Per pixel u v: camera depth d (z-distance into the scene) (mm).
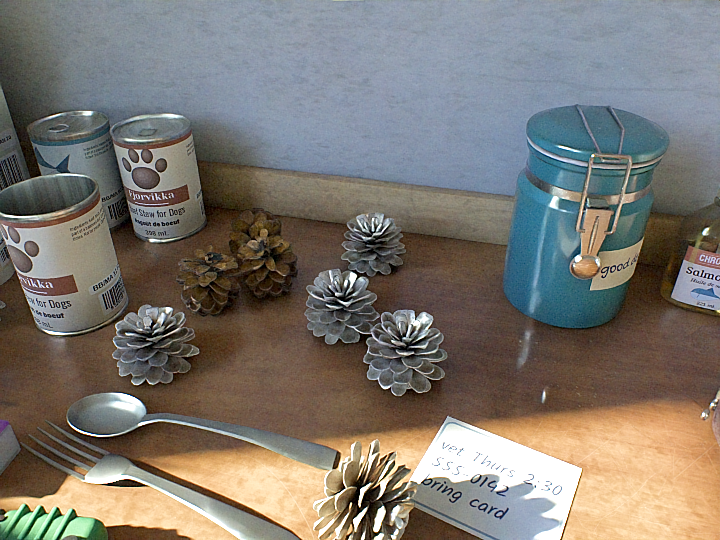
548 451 379
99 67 629
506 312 502
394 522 296
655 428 394
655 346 464
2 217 420
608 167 404
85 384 430
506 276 506
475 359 452
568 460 373
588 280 451
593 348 463
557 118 438
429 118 562
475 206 580
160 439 388
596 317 473
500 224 583
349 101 574
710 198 530
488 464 370
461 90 540
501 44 510
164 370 420
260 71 583
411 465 370
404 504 314
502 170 570
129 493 353
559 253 446
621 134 408
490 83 530
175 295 524
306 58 563
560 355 456
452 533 331
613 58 492
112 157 597
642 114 509
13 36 637
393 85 554
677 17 464
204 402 416
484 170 574
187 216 598
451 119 557
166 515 341
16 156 668
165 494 352
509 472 365
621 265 450
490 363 449
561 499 348
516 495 351
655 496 350
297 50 561
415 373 421
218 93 608
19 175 676
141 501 348
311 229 623
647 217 441
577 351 460
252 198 646
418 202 594
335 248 591
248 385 430
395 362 412
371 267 534
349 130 590
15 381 433
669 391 423
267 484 359
